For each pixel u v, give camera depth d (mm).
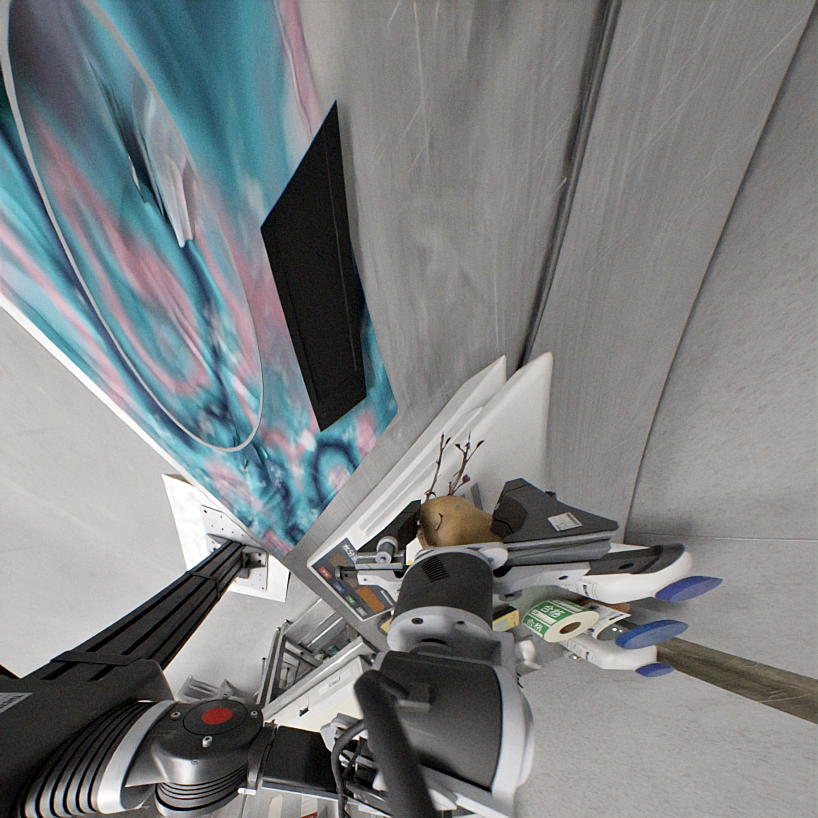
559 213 270
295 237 243
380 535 176
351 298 257
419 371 301
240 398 298
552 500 140
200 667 1735
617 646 585
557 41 240
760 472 391
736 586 490
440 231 260
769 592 472
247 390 295
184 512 647
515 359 310
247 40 224
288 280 252
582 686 720
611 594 436
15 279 265
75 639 1453
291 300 255
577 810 618
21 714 191
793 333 333
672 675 643
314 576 469
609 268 292
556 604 566
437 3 228
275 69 228
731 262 337
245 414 306
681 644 643
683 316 324
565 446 373
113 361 285
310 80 230
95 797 188
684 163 275
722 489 418
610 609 551
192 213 246
